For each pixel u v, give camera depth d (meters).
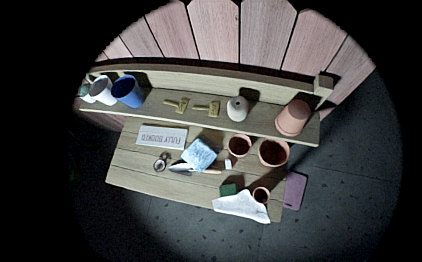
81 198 1.661
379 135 1.756
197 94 0.592
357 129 1.780
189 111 0.576
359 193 1.601
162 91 0.601
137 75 0.542
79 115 1.389
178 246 1.530
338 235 1.508
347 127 1.789
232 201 0.832
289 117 0.466
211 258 1.497
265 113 0.566
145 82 0.583
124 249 1.523
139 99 0.558
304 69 0.473
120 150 0.920
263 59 0.472
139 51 0.506
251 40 0.412
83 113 1.307
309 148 1.738
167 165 0.889
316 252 1.478
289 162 1.706
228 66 0.531
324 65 0.436
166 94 0.597
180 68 0.505
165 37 0.439
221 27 0.385
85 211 1.622
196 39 0.436
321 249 1.483
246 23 0.362
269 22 0.347
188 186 0.858
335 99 0.572
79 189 1.688
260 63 0.491
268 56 0.456
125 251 1.518
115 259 1.493
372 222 1.517
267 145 0.844
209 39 0.431
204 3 0.317
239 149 0.892
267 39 0.398
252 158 0.886
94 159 1.775
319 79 0.447
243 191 0.836
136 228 1.577
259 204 0.824
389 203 1.553
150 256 1.507
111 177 0.881
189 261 1.493
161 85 0.590
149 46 0.480
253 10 0.322
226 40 0.426
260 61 0.482
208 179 0.865
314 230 1.532
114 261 1.487
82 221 1.592
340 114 1.831
